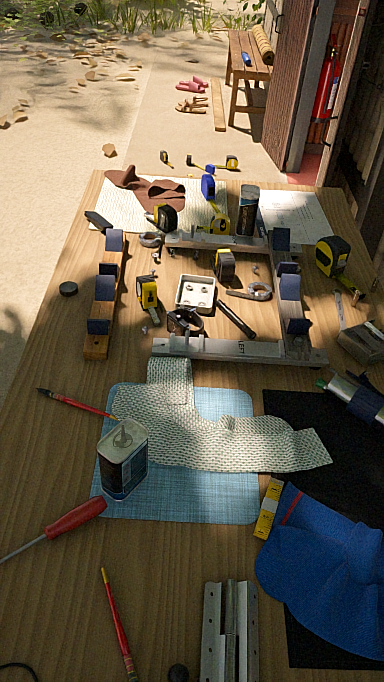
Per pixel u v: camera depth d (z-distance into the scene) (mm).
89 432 854
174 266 1219
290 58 3155
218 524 750
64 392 913
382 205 1855
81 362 970
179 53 5554
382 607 668
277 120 3456
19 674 592
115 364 972
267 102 3613
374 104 1901
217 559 711
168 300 1124
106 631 634
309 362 973
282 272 1111
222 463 819
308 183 3395
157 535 731
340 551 704
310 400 938
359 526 747
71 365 962
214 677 601
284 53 3243
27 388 914
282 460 833
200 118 4139
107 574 686
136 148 3621
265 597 678
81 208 1389
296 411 917
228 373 975
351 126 2133
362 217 1908
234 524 751
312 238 1355
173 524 745
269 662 621
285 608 668
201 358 973
